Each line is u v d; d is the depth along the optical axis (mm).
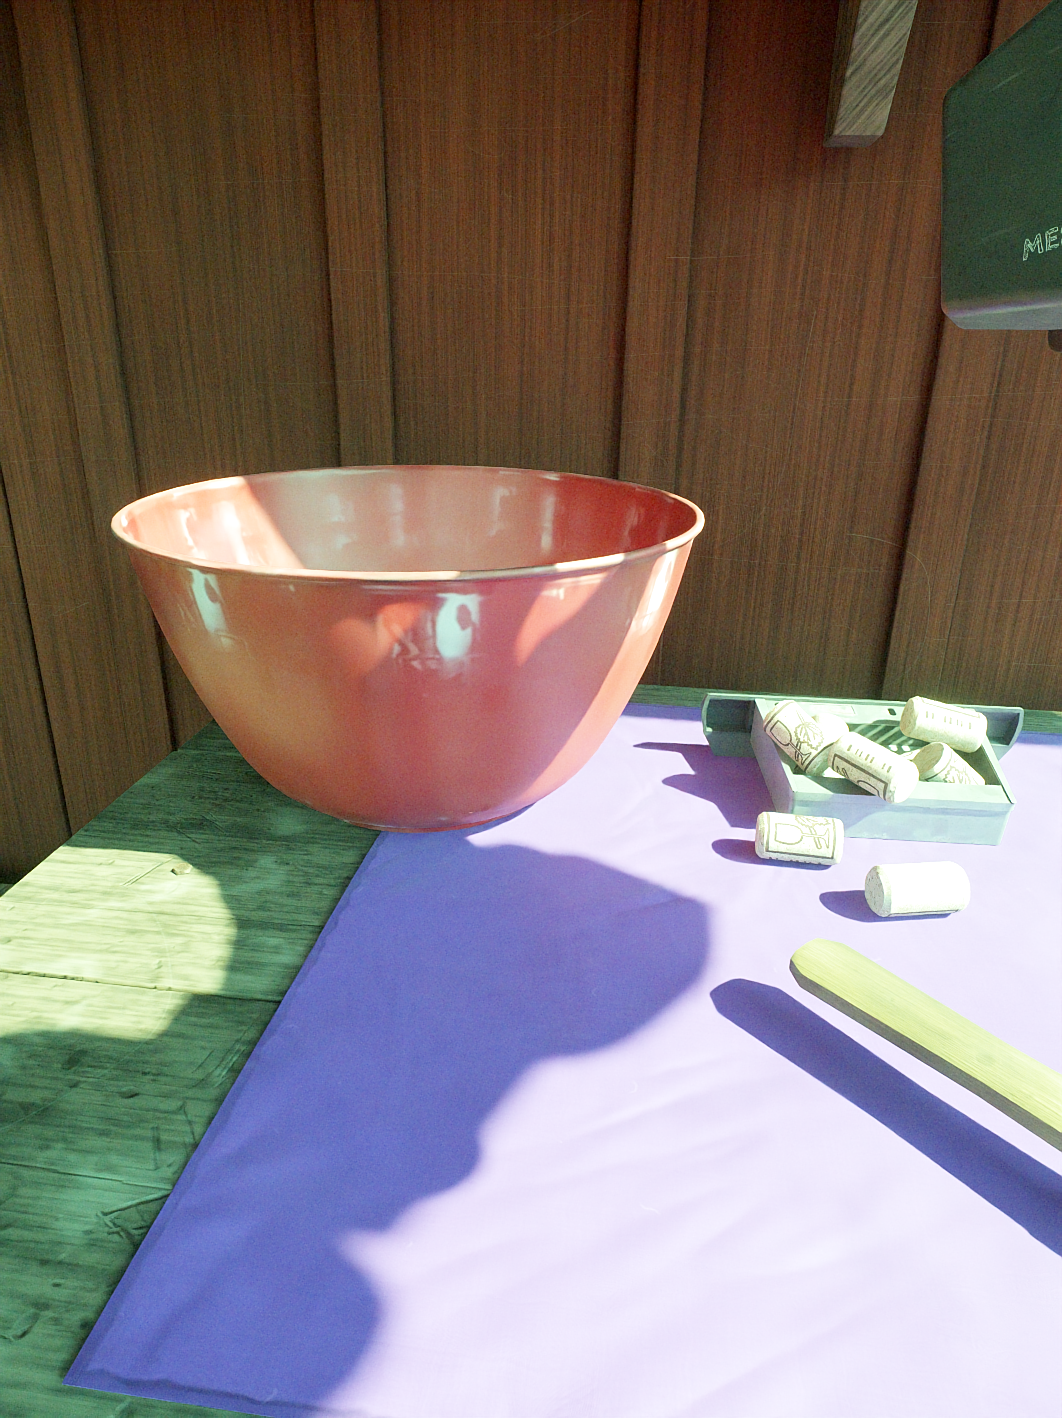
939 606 646
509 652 368
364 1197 269
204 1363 225
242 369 659
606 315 614
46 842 838
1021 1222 265
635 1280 247
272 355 652
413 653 359
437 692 371
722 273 595
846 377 608
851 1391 222
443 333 632
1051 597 642
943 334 584
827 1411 218
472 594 348
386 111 587
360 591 343
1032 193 232
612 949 379
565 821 476
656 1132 293
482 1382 222
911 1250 257
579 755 447
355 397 647
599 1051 325
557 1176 277
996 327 261
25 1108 300
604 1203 269
